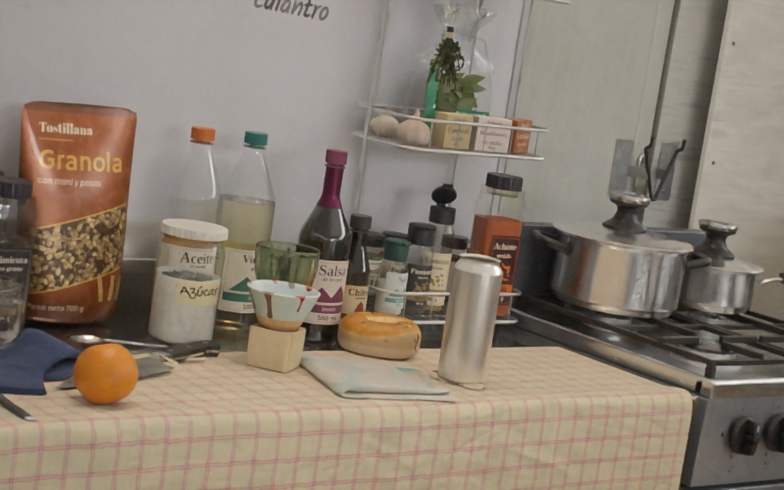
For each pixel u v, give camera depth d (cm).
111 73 235.5
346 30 258.6
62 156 225.8
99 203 229.2
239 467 198.6
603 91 304.1
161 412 193.3
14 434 179.6
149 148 241.6
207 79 245.2
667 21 310.5
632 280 270.4
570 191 304.1
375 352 238.7
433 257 262.0
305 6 253.0
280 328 222.0
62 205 225.8
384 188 269.4
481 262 228.0
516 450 226.4
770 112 323.7
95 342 220.1
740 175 322.2
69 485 184.8
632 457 241.1
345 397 214.7
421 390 217.7
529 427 227.0
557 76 296.4
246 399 206.3
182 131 244.4
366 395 215.0
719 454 253.6
